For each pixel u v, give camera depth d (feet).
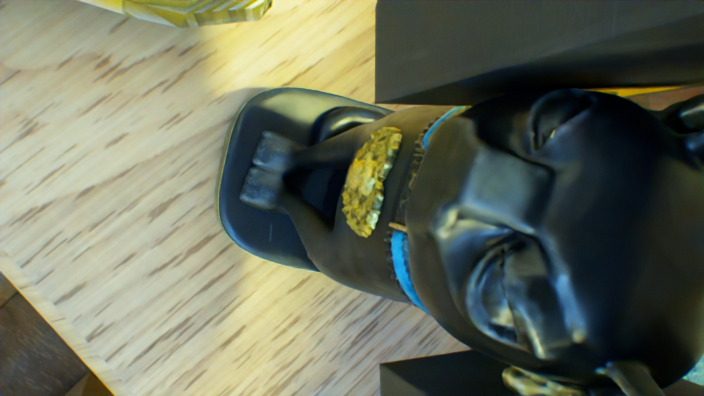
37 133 0.443
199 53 0.473
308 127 0.455
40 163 0.444
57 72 0.444
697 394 0.176
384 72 0.196
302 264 0.459
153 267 0.471
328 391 0.519
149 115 0.464
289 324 0.506
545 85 0.169
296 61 0.495
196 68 0.473
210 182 0.480
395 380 0.196
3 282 1.782
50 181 0.447
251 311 0.496
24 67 0.438
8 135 0.437
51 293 0.451
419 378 0.192
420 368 0.202
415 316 0.539
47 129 0.444
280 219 0.452
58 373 1.840
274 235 0.452
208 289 0.485
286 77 0.494
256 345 0.499
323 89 0.503
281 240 0.453
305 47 0.497
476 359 0.210
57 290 0.452
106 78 0.454
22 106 0.439
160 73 0.465
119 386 0.471
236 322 0.493
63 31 0.444
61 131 0.447
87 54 0.449
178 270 0.477
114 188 0.460
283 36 0.491
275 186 0.428
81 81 0.449
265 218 0.449
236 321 0.493
